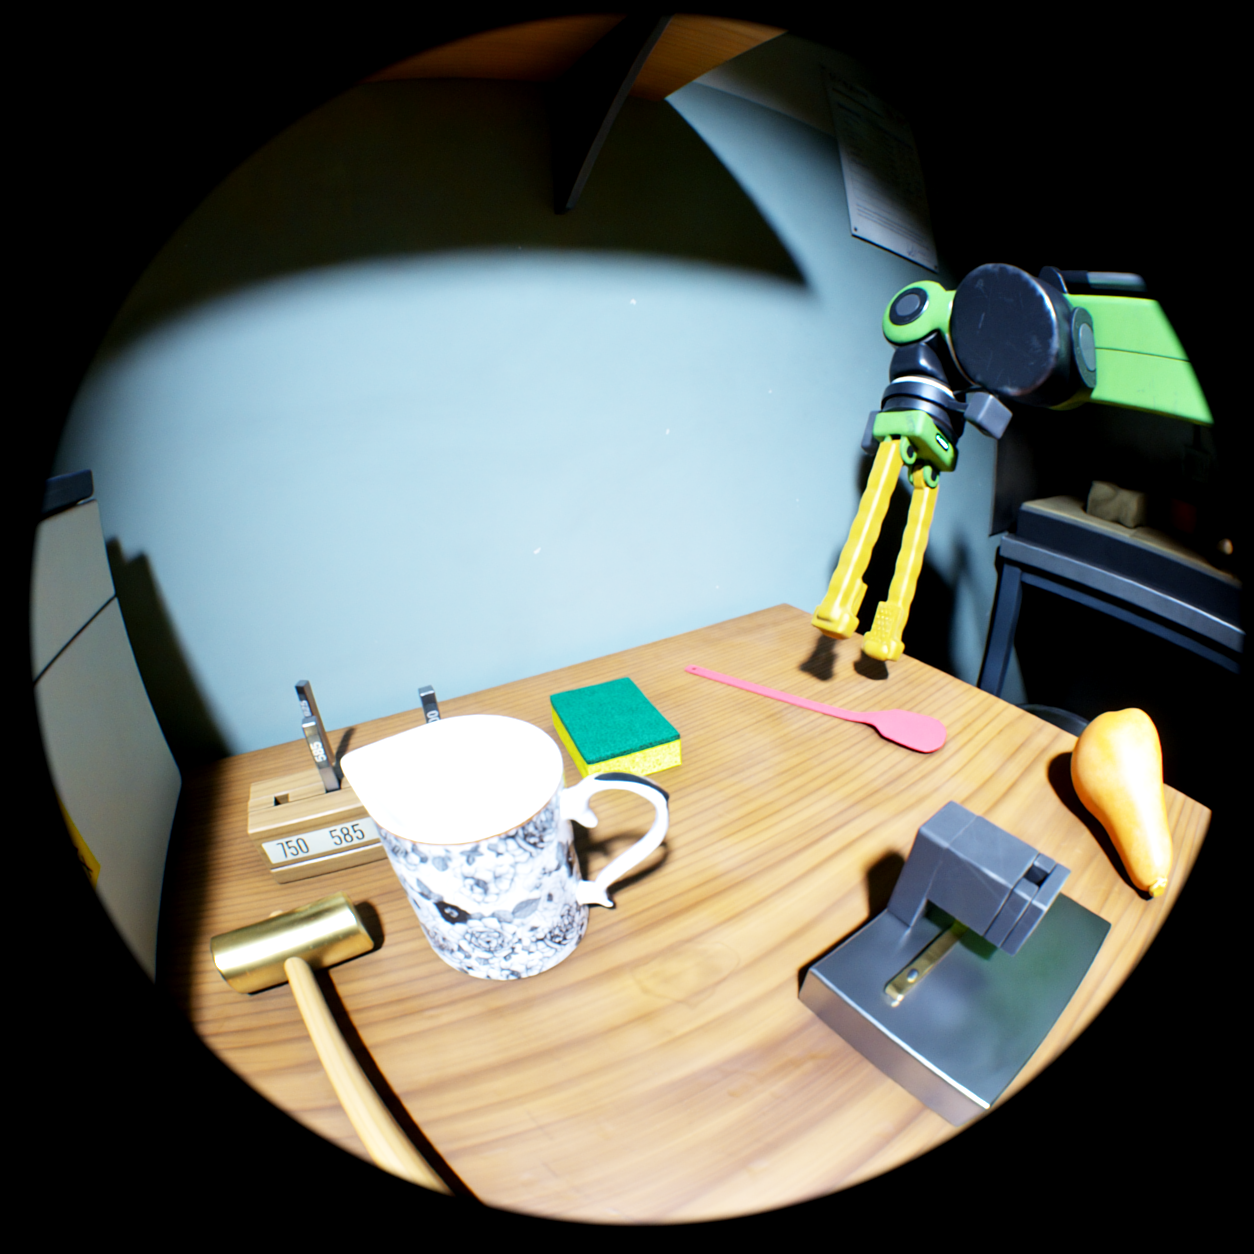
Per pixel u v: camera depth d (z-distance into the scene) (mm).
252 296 252
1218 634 442
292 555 332
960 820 163
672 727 326
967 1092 94
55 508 142
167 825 220
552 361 386
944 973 146
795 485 548
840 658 444
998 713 343
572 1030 166
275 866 217
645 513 470
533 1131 120
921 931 168
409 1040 152
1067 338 224
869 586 667
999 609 874
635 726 328
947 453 349
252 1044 125
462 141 277
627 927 217
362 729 369
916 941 164
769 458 520
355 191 257
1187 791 842
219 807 270
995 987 132
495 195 311
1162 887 142
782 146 403
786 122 393
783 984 181
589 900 208
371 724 375
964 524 768
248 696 338
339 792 242
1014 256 681
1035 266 739
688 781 314
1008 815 247
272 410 292
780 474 533
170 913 177
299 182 230
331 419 318
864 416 573
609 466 439
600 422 422
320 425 315
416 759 215
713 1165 105
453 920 172
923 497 370
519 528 417
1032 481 890
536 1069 147
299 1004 141
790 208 436
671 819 284
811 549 589
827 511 585
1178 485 801
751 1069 144
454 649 420
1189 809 191
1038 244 736
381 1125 99
